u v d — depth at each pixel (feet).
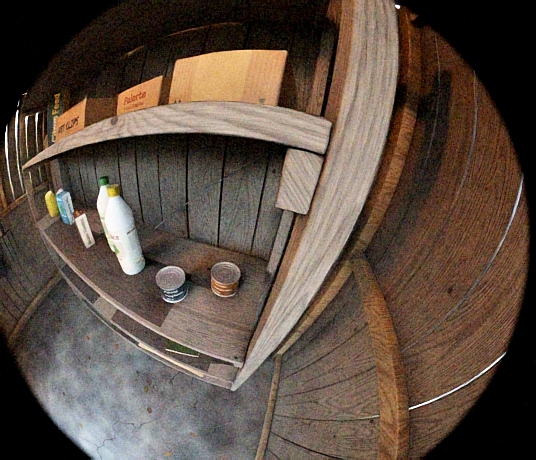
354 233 1.514
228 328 1.102
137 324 1.933
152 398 1.949
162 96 0.493
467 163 0.310
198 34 0.674
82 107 0.401
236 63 0.262
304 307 0.433
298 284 0.387
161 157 1.478
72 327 2.219
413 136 0.776
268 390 2.740
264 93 0.301
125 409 1.417
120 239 1.031
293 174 0.264
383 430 0.265
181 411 1.934
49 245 1.633
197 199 1.690
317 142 0.224
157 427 1.402
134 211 1.966
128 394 1.764
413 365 0.453
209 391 2.511
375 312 0.910
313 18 0.392
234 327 1.118
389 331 0.733
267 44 0.741
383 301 0.949
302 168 0.255
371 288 1.058
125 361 2.391
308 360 1.880
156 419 1.560
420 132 0.680
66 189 1.906
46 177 1.877
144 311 1.025
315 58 0.758
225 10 0.381
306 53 0.744
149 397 1.939
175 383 2.450
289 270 0.376
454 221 0.457
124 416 1.256
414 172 0.823
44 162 1.047
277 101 0.307
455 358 0.212
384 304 0.925
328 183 0.253
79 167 1.722
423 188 0.733
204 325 1.081
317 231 0.304
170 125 0.242
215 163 1.448
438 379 0.238
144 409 1.644
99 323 2.815
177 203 1.757
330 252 0.323
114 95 1.033
